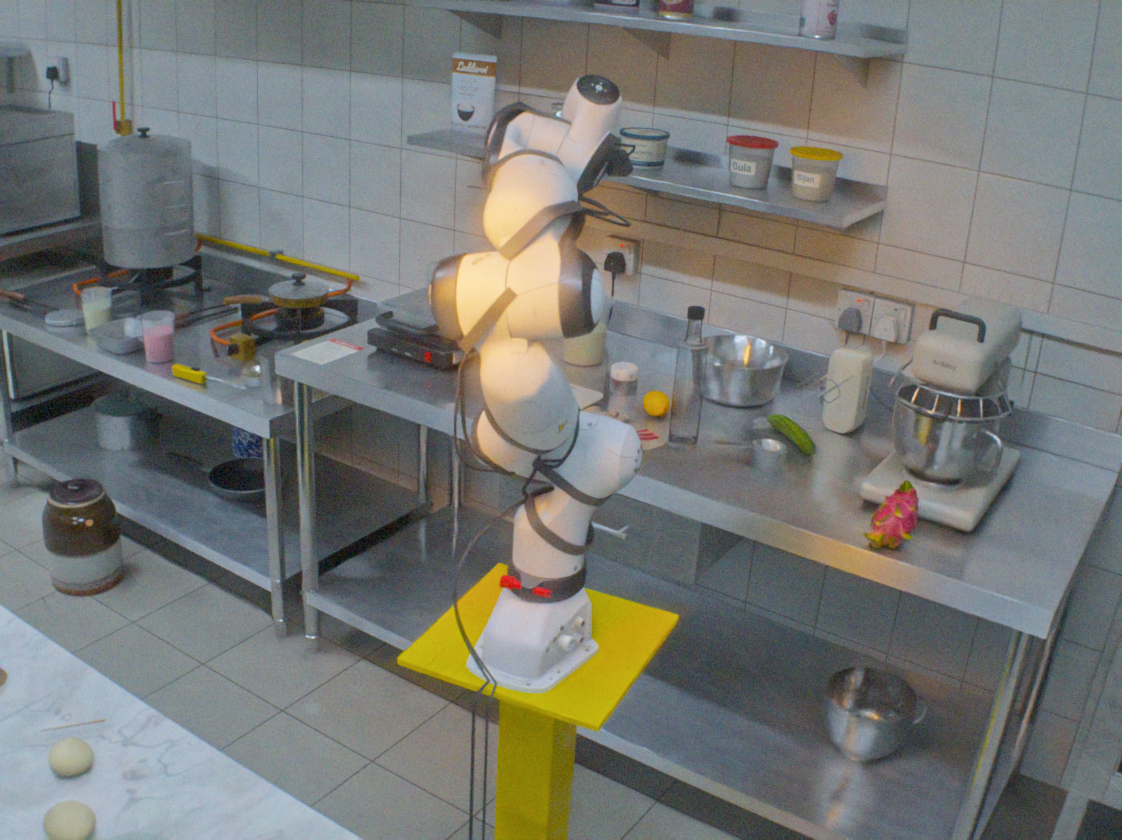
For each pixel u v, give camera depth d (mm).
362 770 2633
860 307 2575
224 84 3572
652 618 1916
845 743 2391
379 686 2936
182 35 3620
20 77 4223
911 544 2016
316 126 3398
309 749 2687
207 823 1291
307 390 2750
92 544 3160
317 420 3779
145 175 3410
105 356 3140
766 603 2996
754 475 2244
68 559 3152
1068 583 1910
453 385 2586
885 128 2449
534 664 1718
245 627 3137
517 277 1405
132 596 3234
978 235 2403
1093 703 1776
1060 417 2414
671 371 2744
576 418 1585
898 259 2524
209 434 3848
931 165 2416
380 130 3261
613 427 1667
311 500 2866
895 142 2446
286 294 3223
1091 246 2270
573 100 1730
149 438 3731
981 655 2684
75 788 1320
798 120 2558
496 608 1771
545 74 2898
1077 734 1807
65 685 1505
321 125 3385
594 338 2716
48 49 4067
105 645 3003
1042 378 2413
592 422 1671
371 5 3145
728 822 2537
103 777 1344
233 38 3490
